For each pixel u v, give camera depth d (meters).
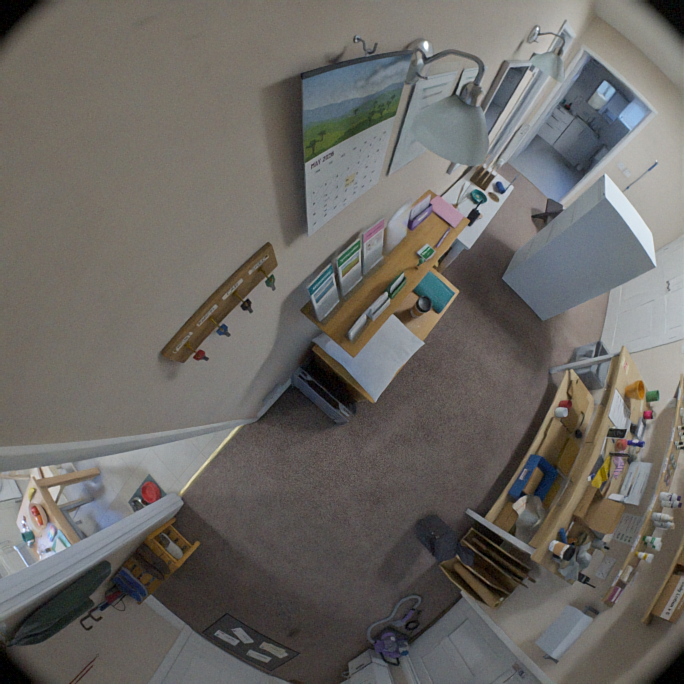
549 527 0.977
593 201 1.083
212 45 0.114
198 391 0.650
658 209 1.344
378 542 1.647
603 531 0.753
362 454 1.794
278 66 0.179
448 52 0.241
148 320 0.324
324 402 1.457
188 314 0.405
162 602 1.292
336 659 1.306
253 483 1.681
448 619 1.400
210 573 1.456
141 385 0.400
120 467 1.569
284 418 1.806
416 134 0.386
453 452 1.842
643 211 1.549
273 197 0.372
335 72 0.213
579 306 2.284
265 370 1.101
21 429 0.166
